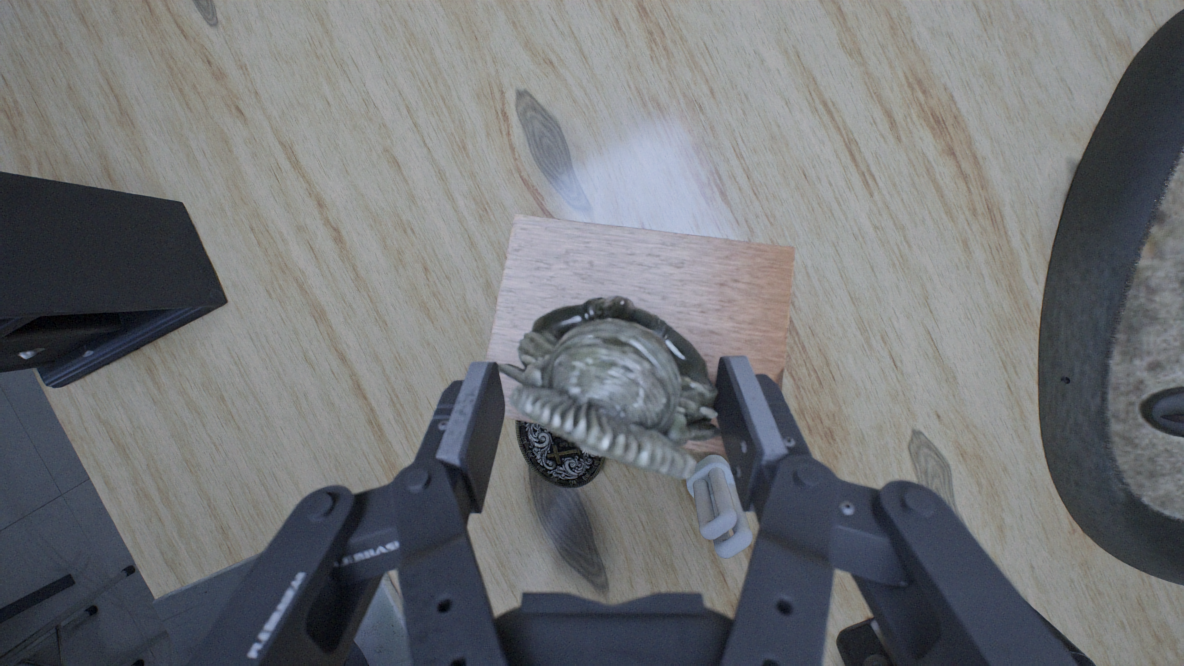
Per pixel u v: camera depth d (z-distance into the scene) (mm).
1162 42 288
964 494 351
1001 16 311
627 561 403
